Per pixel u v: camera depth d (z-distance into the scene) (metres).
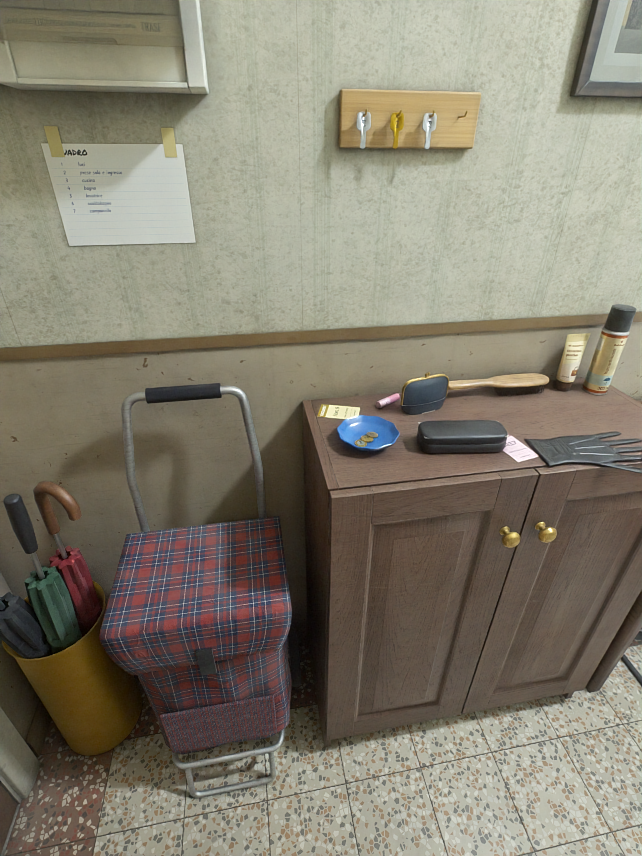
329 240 0.824
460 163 0.795
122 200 0.734
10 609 0.824
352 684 1.016
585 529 0.871
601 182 0.856
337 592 0.837
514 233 0.878
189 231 0.775
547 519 0.833
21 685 1.137
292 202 0.781
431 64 0.713
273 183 0.760
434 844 1.027
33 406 0.889
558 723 1.247
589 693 1.316
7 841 1.029
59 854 1.011
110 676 1.090
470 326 0.962
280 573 0.883
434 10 0.678
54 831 1.045
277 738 1.212
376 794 1.107
